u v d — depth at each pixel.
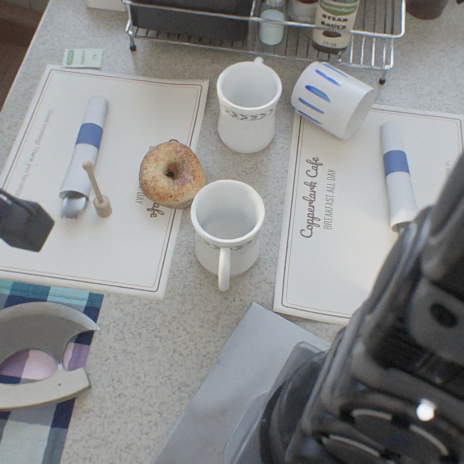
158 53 0.893
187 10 0.805
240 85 0.786
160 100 0.845
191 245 0.729
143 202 0.758
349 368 0.240
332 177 0.786
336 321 0.683
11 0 1.242
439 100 0.860
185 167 0.747
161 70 0.875
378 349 0.194
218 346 0.665
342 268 0.718
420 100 0.859
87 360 0.653
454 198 0.147
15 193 0.759
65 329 0.658
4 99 1.087
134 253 0.721
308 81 0.774
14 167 0.780
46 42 0.898
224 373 0.637
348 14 0.779
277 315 0.673
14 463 0.596
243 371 0.639
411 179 0.788
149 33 0.914
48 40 0.900
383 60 0.845
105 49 0.894
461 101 0.861
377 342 0.192
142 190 0.740
